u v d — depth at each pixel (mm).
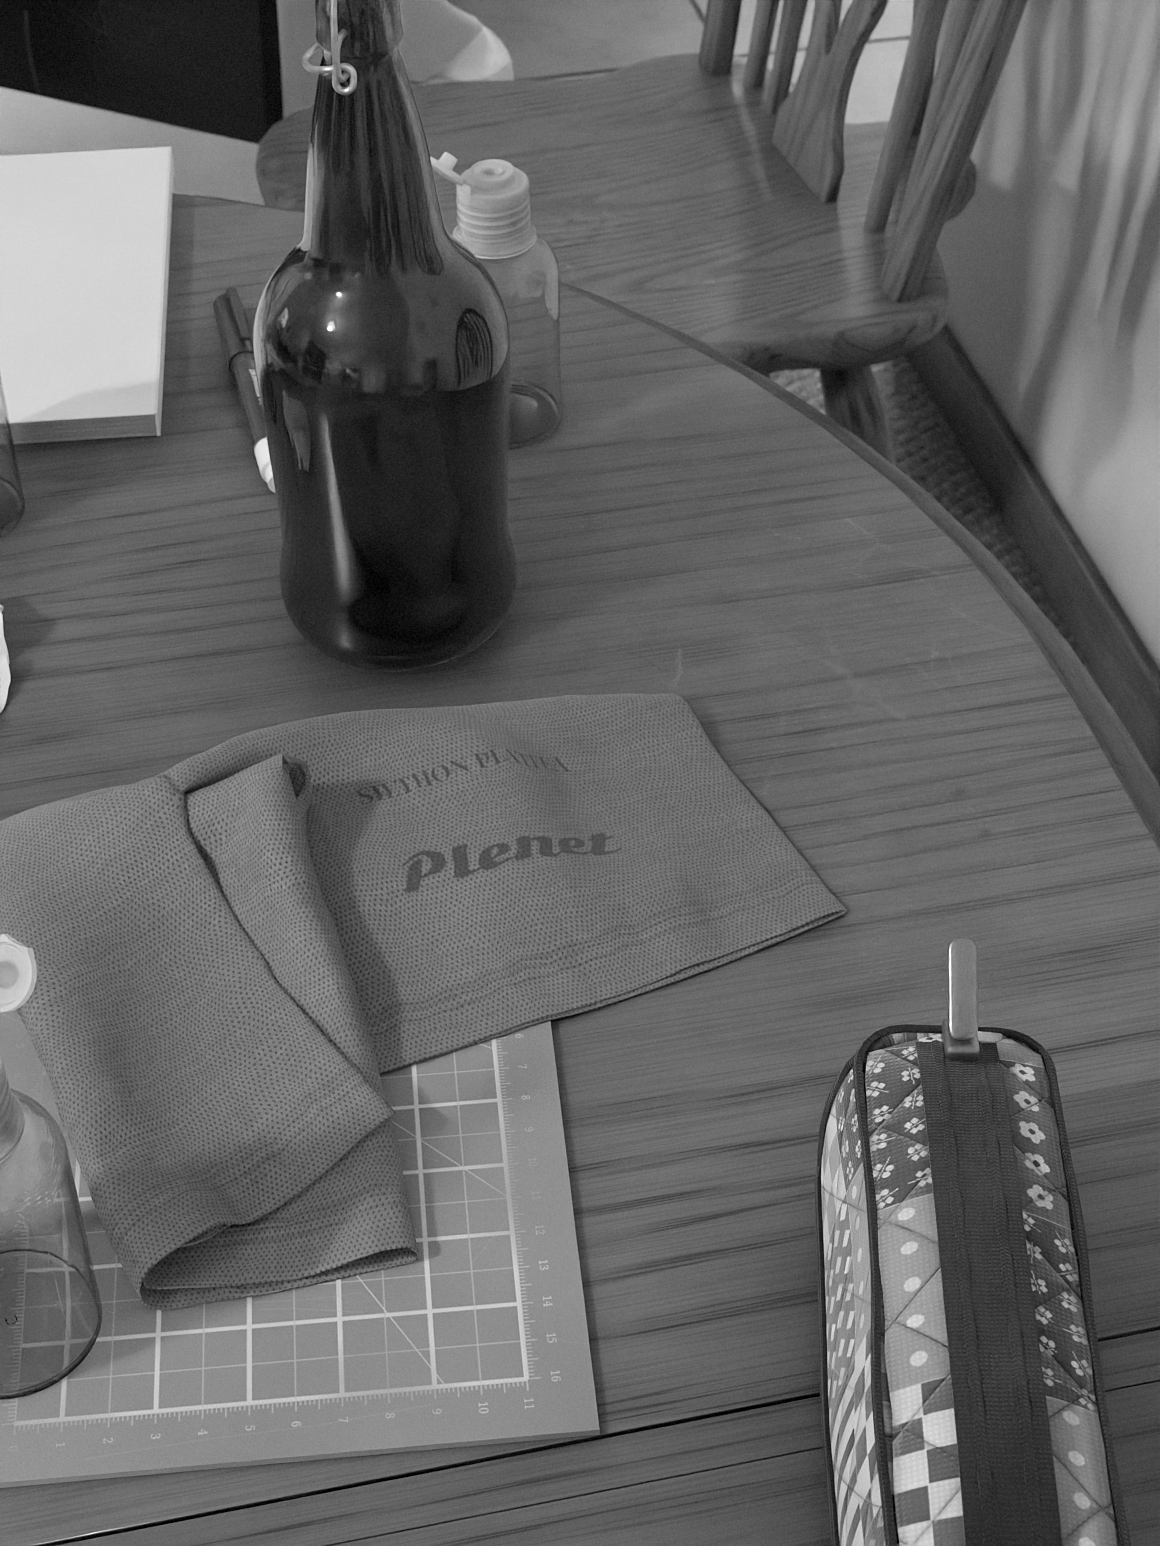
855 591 968
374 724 864
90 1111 748
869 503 1011
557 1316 717
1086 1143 765
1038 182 2098
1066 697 920
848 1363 649
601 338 1104
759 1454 686
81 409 1047
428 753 861
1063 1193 657
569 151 1875
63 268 1131
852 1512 618
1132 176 1908
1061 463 2144
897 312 1691
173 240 1170
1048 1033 798
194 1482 681
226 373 1086
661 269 1748
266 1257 730
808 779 889
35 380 1064
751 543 992
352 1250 726
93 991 783
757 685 927
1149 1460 683
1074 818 872
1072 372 2088
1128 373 1973
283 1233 737
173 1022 789
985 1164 651
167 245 1154
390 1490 679
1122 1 1877
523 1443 689
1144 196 1892
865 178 1825
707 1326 717
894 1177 658
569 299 1128
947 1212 639
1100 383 2032
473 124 1903
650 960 819
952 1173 648
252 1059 775
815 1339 713
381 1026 796
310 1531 670
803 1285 727
